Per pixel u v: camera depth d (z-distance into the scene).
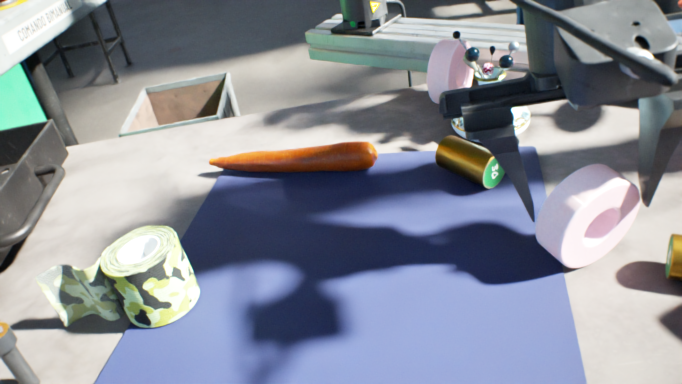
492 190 0.476
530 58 0.340
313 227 0.473
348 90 2.694
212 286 0.432
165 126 1.957
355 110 0.652
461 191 0.482
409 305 0.383
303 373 0.350
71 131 0.835
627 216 0.378
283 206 0.506
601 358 0.329
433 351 0.348
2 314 0.450
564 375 0.319
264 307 0.404
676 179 0.454
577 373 0.319
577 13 0.271
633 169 0.475
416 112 0.624
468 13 3.349
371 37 0.728
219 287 0.430
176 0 4.878
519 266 0.397
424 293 0.390
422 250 0.427
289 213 0.496
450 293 0.386
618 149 0.503
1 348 0.351
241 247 0.466
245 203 0.520
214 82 2.313
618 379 0.315
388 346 0.357
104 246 0.507
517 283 0.384
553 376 0.320
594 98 0.258
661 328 0.338
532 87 0.347
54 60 3.972
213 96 2.346
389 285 0.402
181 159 0.622
